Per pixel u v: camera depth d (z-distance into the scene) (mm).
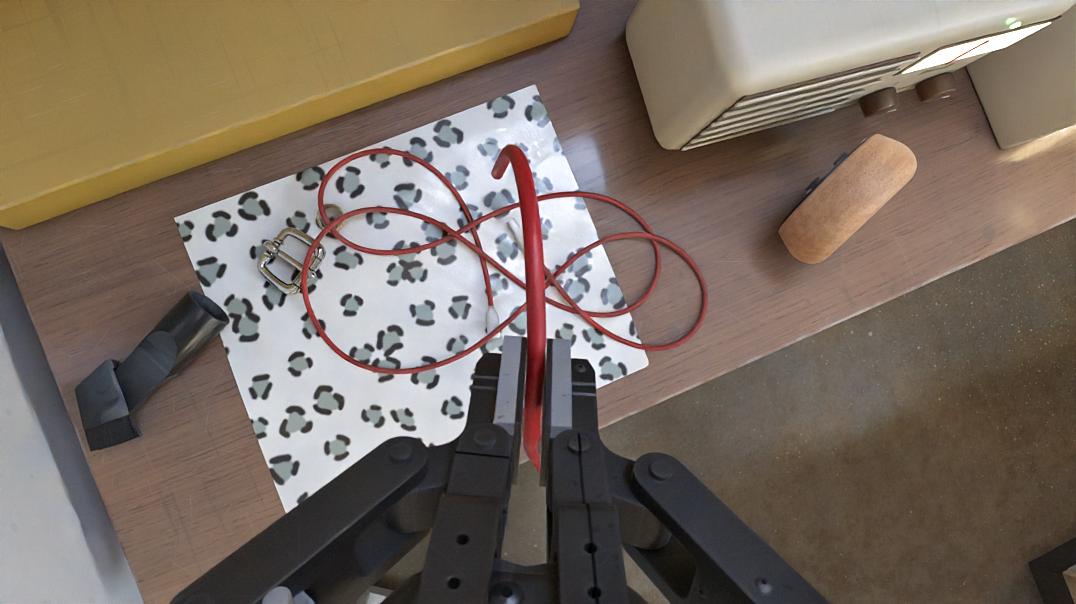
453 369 533
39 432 515
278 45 484
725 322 563
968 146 601
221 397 511
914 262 588
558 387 170
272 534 130
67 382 499
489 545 124
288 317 520
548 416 162
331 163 532
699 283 563
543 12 509
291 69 484
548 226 549
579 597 116
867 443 1483
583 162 557
